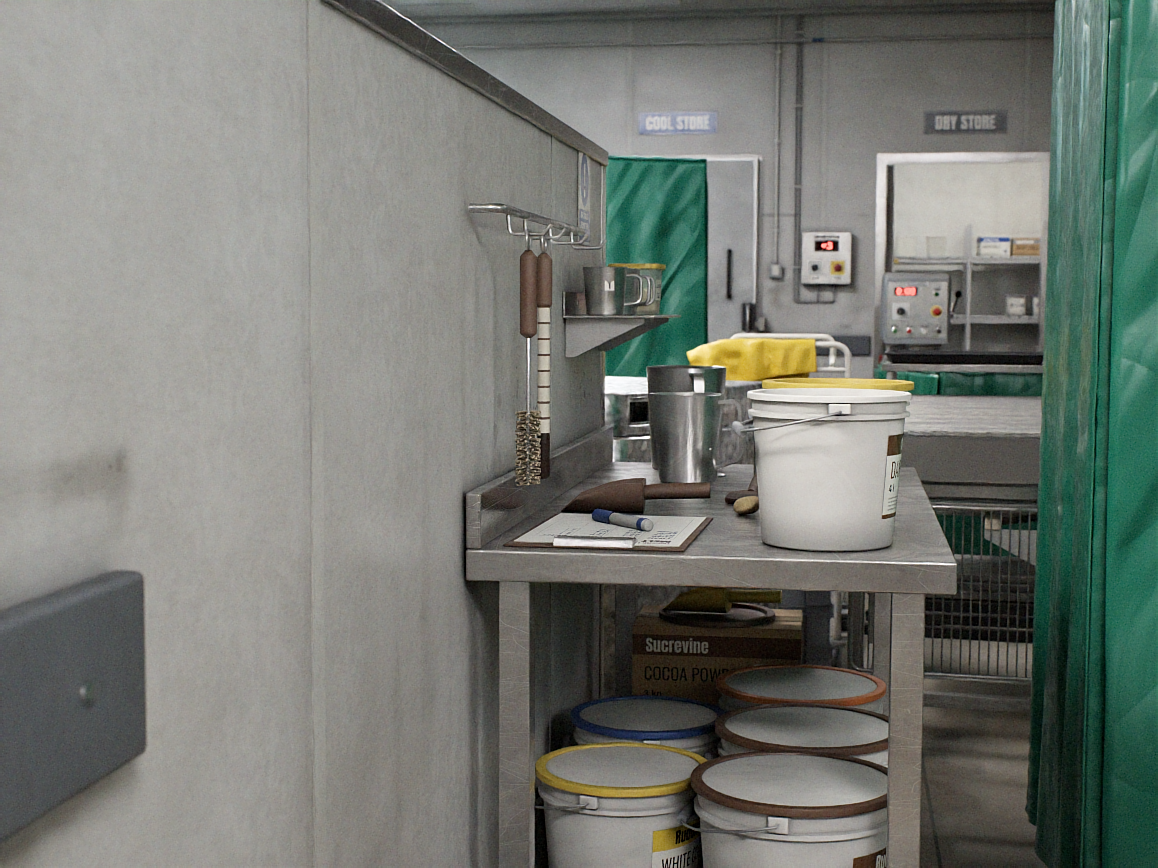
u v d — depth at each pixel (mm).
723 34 10464
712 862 2188
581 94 10630
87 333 1039
